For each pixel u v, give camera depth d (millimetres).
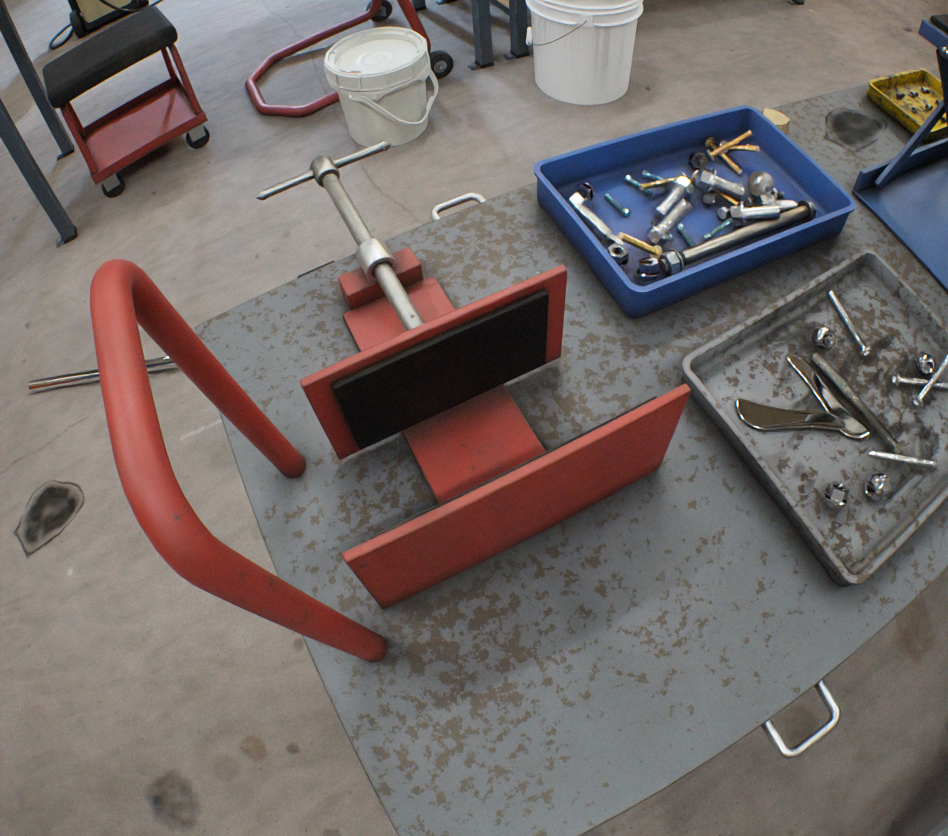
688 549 532
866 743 868
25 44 2516
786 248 666
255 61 1981
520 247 709
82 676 1013
